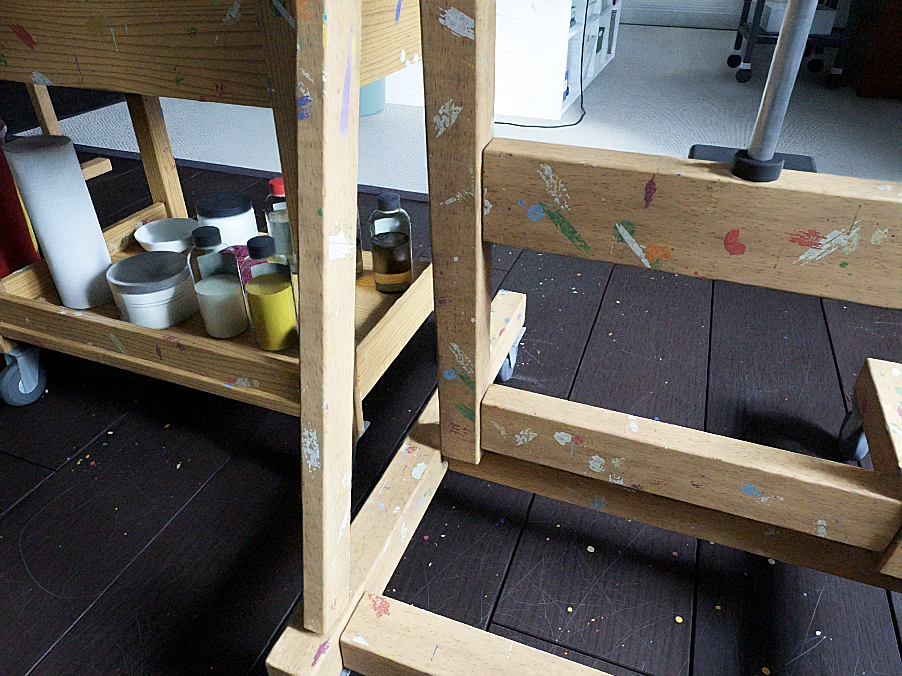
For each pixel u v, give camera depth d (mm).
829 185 410
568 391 1028
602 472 626
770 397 1017
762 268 448
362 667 525
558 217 481
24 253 1041
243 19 532
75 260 903
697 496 599
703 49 3786
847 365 1093
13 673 636
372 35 642
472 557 758
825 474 547
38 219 864
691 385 1042
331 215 379
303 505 460
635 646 665
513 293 981
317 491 450
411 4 711
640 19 4736
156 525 795
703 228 446
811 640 672
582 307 1250
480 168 480
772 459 561
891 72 2698
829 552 604
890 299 429
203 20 546
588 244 486
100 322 829
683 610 701
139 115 1091
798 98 2743
